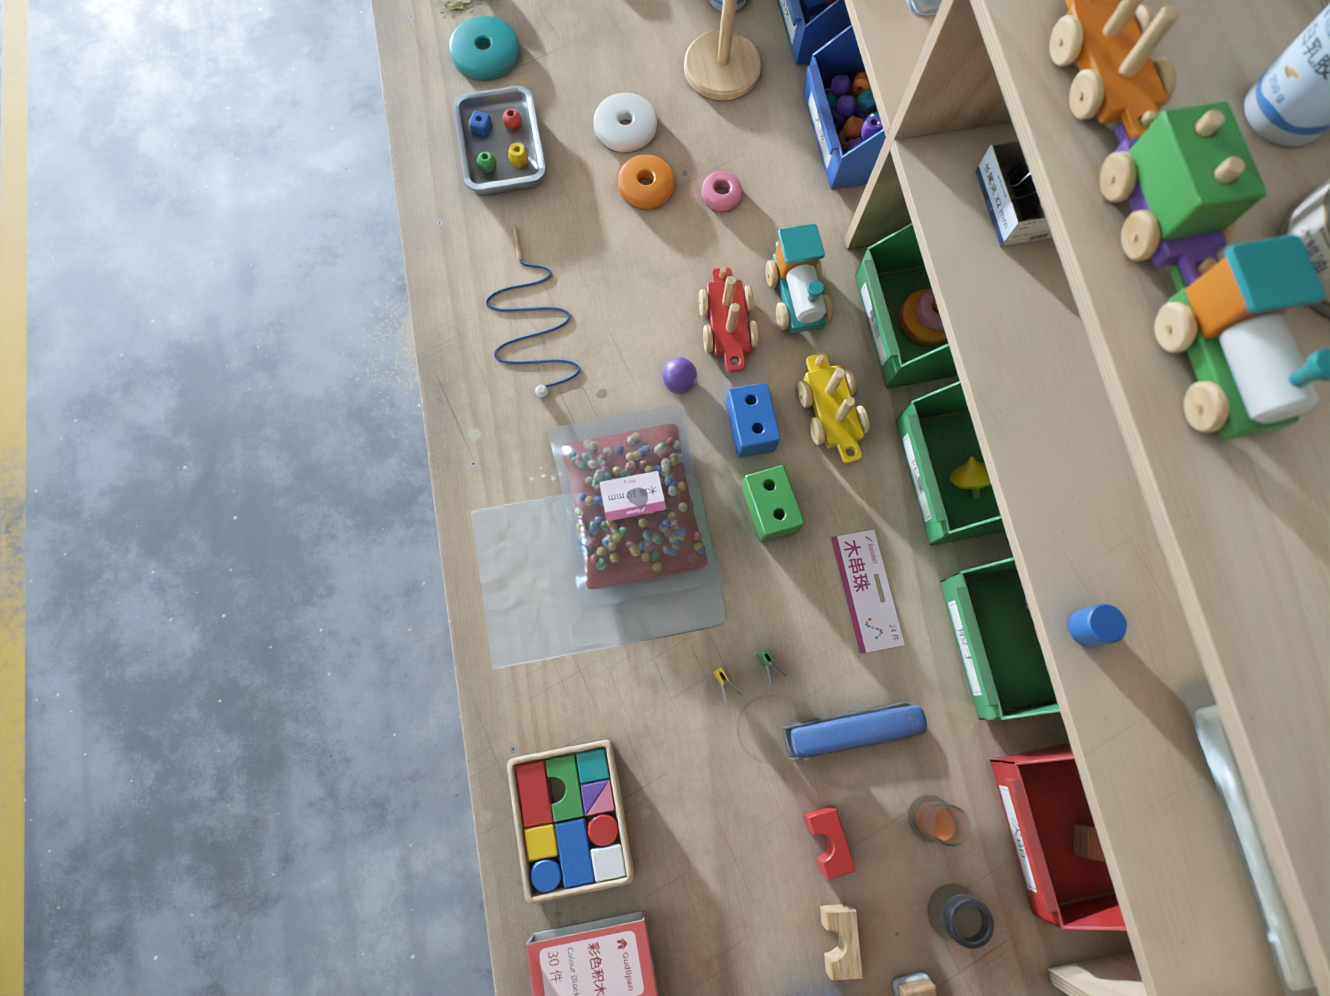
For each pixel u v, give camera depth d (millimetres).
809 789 858
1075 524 726
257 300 1856
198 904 1540
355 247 1892
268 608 1680
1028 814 792
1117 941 824
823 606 907
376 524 1726
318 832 1573
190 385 1803
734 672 888
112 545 1712
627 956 780
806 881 836
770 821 850
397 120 1063
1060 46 596
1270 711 492
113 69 2011
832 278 1009
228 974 1510
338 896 1545
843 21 1027
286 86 2002
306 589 1691
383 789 1593
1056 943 823
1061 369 764
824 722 834
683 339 987
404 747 1613
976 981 814
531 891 806
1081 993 754
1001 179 772
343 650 1660
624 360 980
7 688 1636
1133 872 654
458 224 1025
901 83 843
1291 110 565
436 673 1650
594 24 1103
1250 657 500
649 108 1049
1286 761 485
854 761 866
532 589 909
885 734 820
